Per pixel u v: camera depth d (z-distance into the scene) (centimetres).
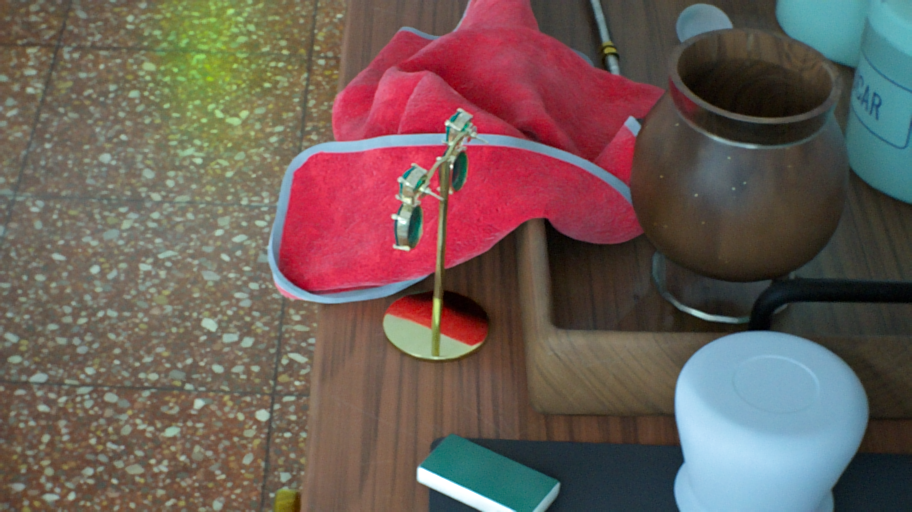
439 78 90.4
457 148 84.2
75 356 209.5
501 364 85.6
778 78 87.0
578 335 81.0
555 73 95.7
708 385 75.8
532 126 90.5
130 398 205.1
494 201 86.9
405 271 87.9
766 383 76.2
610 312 87.5
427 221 87.8
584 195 88.3
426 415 83.0
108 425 201.9
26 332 212.0
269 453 200.1
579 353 81.3
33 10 260.4
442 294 85.9
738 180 82.0
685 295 88.6
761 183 82.0
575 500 79.1
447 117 89.0
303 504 79.2
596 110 96.8
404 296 88.2
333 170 90.6
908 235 92.8
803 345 77.9
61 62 251.4
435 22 106.0
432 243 87.4
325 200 90.3
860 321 87.8
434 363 85.5
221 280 220.2
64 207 228.8
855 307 88.6
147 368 208.7
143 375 207.8
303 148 239.7
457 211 87.3
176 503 194.1
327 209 90.1
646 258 90.5
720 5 107.5
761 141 81.5
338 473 80.1
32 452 198.3
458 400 83.8
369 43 104.2
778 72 86.7
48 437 200.0
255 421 203.5
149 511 193.1
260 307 217.1
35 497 193.6
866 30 93.3
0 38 255.0
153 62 252.3
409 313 87.4
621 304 87.9
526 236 86.2
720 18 105.2
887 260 91.3
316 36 258.6
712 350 77.4
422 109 89.3
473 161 87.9
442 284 85.6
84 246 223.5
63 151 237.0
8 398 204.1
